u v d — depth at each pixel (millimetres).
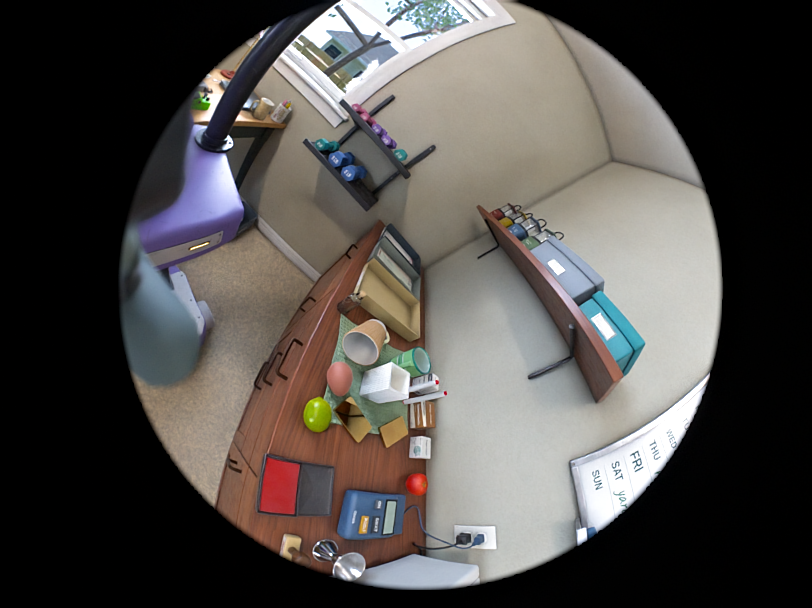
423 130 775
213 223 161
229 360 607
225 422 437
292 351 481
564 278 378
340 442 298
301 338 499
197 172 134
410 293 822
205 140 137
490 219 764
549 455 275
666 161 302
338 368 352
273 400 334
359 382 434
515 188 948
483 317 721
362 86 597
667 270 277
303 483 183
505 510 226
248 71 91
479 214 1067
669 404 135
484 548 159
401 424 449
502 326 635
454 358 675
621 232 477
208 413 390
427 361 570
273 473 154
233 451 304
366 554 131
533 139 750
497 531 188
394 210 1062
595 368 249
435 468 409
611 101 386
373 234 918
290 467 182
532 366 470
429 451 424
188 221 122
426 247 1217
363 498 214
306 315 676
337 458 268
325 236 1155
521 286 693
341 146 809
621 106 352
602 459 182
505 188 955
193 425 297
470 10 292
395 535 204
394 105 684
